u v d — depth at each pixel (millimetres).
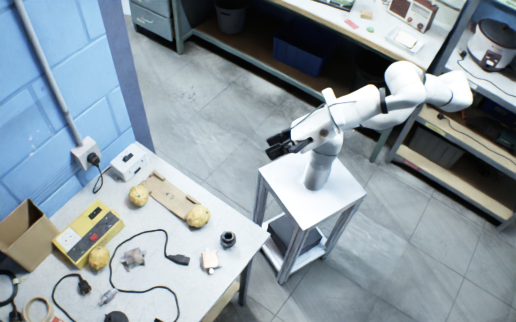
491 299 1939
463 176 2271
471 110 2109
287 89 2778
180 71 2818
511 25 1891
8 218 971
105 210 1136
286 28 2661
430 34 1886
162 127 2495
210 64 2883
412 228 2184
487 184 2248
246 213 2175
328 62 2663
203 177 2294
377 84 2325
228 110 2619
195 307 1038
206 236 1167
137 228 1164
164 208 1212
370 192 2312
